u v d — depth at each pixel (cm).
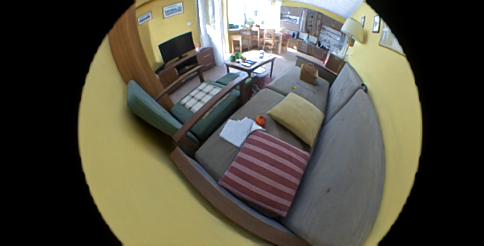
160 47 99.2
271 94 93.7
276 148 52.6
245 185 44.5
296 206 43.5
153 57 110.8
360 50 60.1
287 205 40.4
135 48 28.1
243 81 78.6
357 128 32.0
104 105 8.8
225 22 182.1
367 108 30.0
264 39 242.4
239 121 75.9
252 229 29.0
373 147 19.3
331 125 63.5
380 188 10.3
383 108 26.2
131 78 40.6
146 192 13.9
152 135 50.5
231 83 71.7
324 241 12.8
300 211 37.0
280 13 241.2
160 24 71.5
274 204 40.3
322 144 61.3
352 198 16.6
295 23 247.5
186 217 19.3
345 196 19.9
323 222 20.1
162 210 14.0
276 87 101.0
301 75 105.0
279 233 27.4
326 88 109.3
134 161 17.4
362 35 37.5
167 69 126.6
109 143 8.8
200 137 75.7
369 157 18.9
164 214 13.3
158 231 7.2
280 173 45.7
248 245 22.3
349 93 54.7
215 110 82.2
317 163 53.6
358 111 35.8
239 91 96.7
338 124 52.4
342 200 20.0
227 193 46.6
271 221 41.5
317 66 120.1
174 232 10.4
